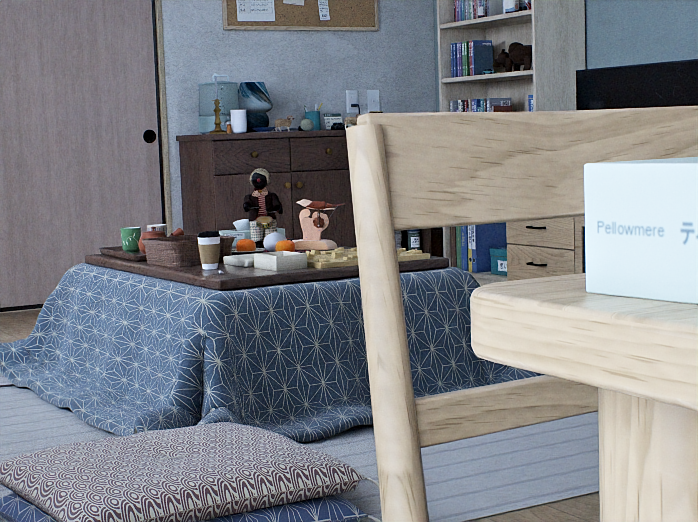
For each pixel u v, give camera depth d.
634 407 0.491
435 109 7.069
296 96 6.649
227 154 6.000
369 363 0.905
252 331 3.341
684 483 0.476
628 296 0.477
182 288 3.495
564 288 0.510
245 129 6.083
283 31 6.586
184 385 3.231
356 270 3.597
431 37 7.023
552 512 2.598
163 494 2.330
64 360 4.032
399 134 0.923
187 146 6.239
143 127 6.276
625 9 5.668
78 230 6.155
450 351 3.607
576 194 1.022
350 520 2.511
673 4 5.406
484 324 0.505
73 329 4.036
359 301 3.524
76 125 6.113
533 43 5.774
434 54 7.040
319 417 3.334
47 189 6.068
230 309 3.326
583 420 3.384
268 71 6.562
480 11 6.196
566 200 1.016
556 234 5.436
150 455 2.599
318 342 3.401
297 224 6.205
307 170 6.211
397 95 6.945
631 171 0.470
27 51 5.975
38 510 2.509
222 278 3.412
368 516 2.526
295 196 6.189
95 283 3.996
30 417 3.657
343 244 6.337
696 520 0.477
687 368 0.407
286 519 2.443
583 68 5.912
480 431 0.943
